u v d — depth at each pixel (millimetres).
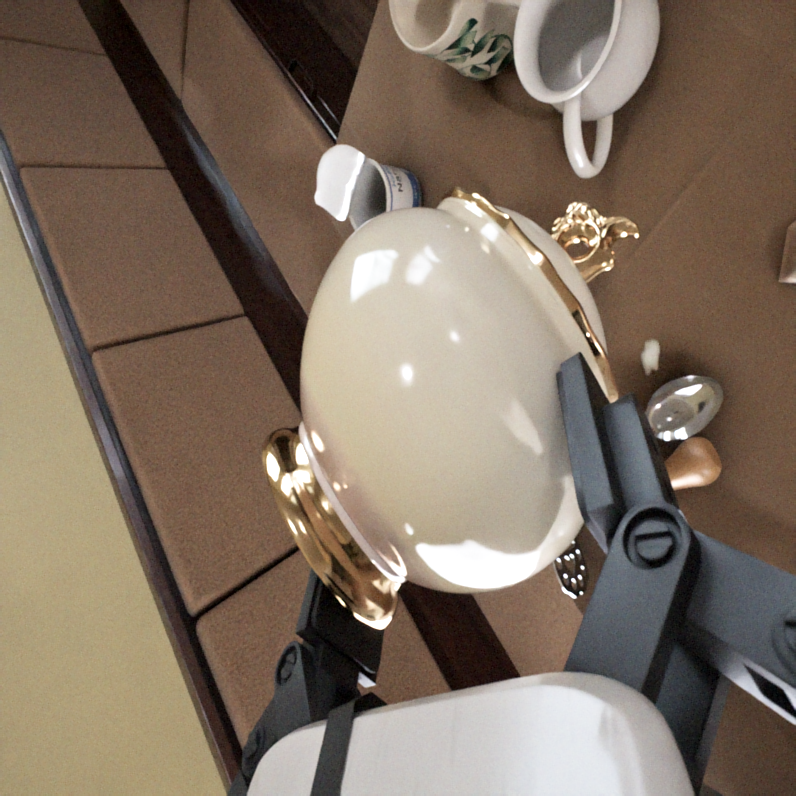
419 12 385
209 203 1430
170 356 1015
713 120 307
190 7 1318
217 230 1379
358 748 86
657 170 337
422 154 488
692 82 311
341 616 140
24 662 698
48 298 970
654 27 289
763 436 323
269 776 101
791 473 316
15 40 1372
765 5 277
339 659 136
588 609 76
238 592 821
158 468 870
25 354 952
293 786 93
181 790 701
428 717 79
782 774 359
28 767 642
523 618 887
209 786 718
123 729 709
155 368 982
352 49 1493
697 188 321
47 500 828
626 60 285
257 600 824
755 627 63
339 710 96
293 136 1095
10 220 1110
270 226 1250
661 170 335
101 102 1384
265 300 1311
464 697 77
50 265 1053
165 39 1473
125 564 830
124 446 882
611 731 58
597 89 295
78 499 852
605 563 78
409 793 72
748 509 339
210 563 821
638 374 376
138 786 682
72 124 1274
